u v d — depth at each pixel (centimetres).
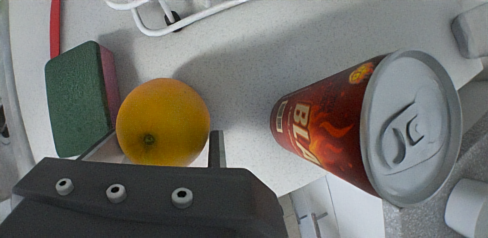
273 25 16.0
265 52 16.1
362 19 14.8
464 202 11.0
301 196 64.9
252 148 16.5
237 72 16.5
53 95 15.2
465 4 19.6
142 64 17.4
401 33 14.1
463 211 10.8
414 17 13.7
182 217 5.2
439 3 12.8
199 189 6.1
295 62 15.9
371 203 22.4
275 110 14.8
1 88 19.7
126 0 17.5
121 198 5.5
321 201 45.1
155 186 6.2
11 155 42.7
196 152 12.2
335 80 6.8
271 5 15.9
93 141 14.8
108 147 11.9
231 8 16.3
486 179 12.2
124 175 6.7
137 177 6.6
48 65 15.2
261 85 16.3
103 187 6.1
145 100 10.7
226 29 16.5
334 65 15.4
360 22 14.8
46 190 5.7
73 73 14.8
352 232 30.5
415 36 13.9
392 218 16.1
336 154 6.0
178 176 6.6
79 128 14.9
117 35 17.6
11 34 19.7
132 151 10.8
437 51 13.4
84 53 14.7
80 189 5.9
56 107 15.2
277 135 14.3
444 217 13.6
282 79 16.0
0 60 19.7
